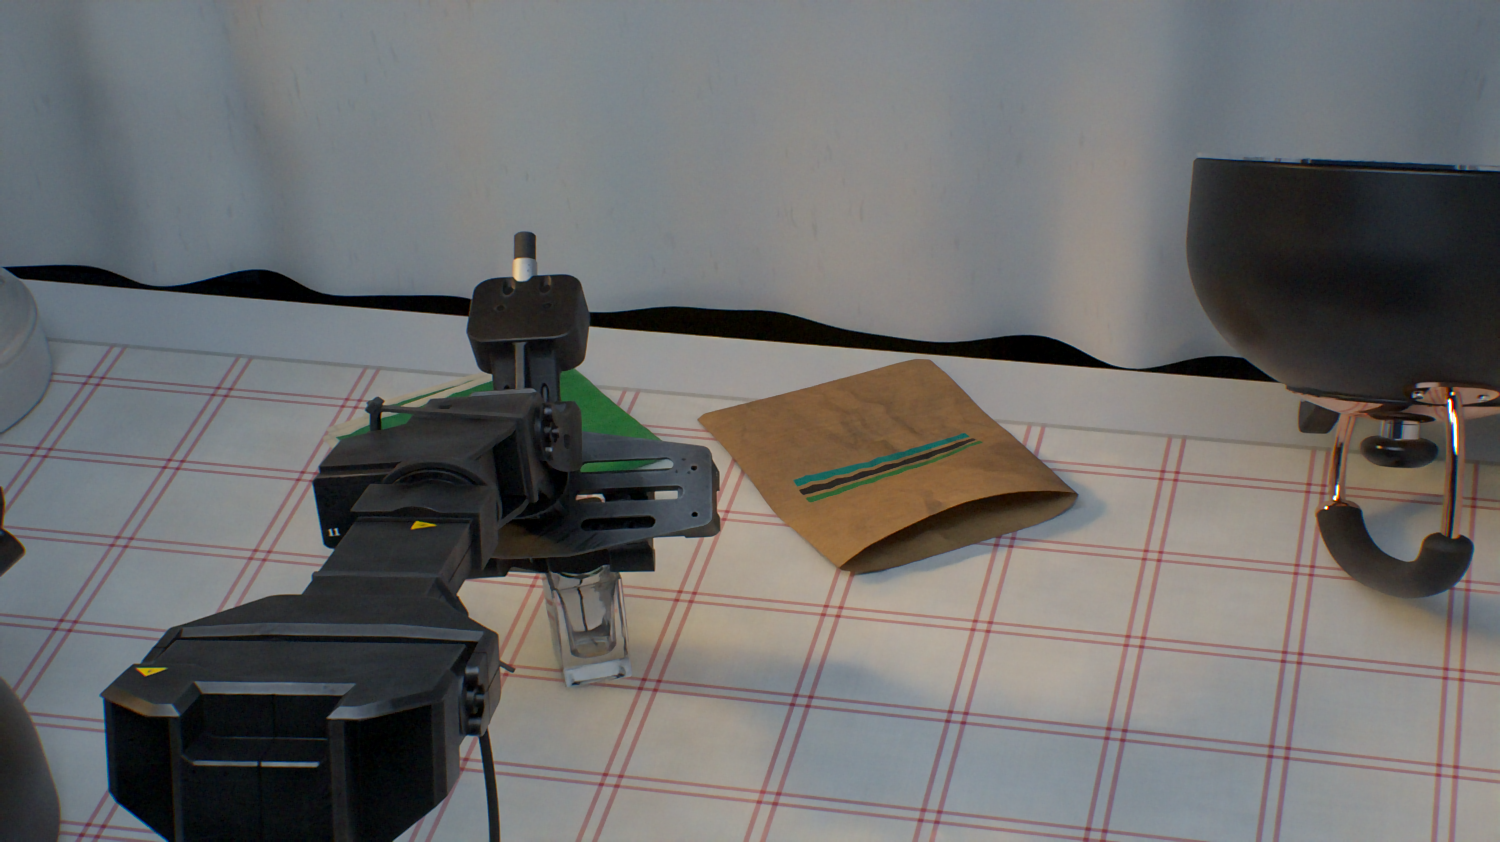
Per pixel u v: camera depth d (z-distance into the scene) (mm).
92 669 1478
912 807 1374
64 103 1696
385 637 941
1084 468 1581
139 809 882
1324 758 1391
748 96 1609
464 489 1095
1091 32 1527
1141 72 1521
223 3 1635
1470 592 1486
